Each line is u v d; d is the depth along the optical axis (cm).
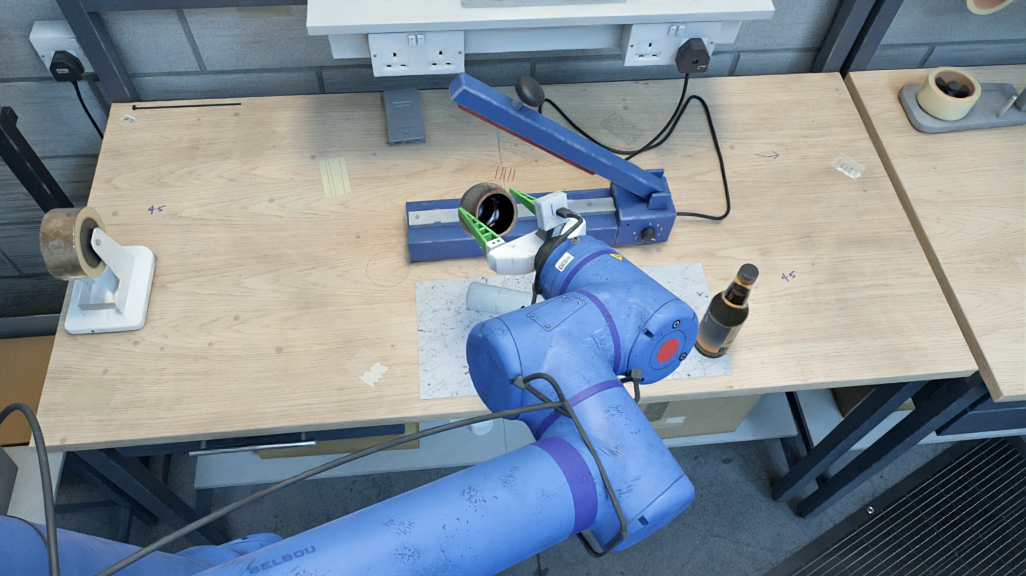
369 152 145.9
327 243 134.3
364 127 149.3
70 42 140.0
